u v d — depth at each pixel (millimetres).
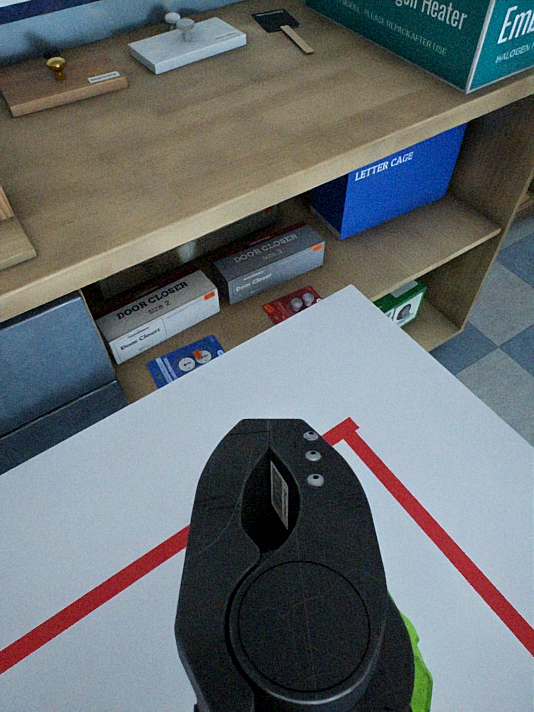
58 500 627
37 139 774
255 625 145
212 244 1212
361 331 778
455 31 796
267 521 234
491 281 1820
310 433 218
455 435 670
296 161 727
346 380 725
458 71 823
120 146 758
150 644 533
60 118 810
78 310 652
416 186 1245
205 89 857
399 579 566
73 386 741
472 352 1634
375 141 757
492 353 1630
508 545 586
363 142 753
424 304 1616
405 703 141
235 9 1058
